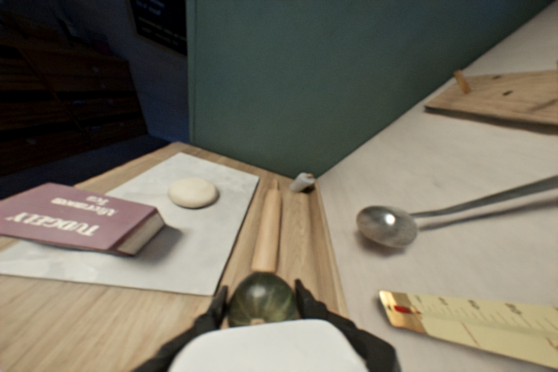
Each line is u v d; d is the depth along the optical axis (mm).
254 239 330
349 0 227
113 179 315
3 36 650
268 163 558
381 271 228
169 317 194
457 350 139
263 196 457
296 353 68
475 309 115
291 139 454
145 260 219
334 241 345
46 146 941
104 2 867
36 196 160
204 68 327
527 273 128
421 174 248
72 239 144
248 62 308
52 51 759
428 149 259
